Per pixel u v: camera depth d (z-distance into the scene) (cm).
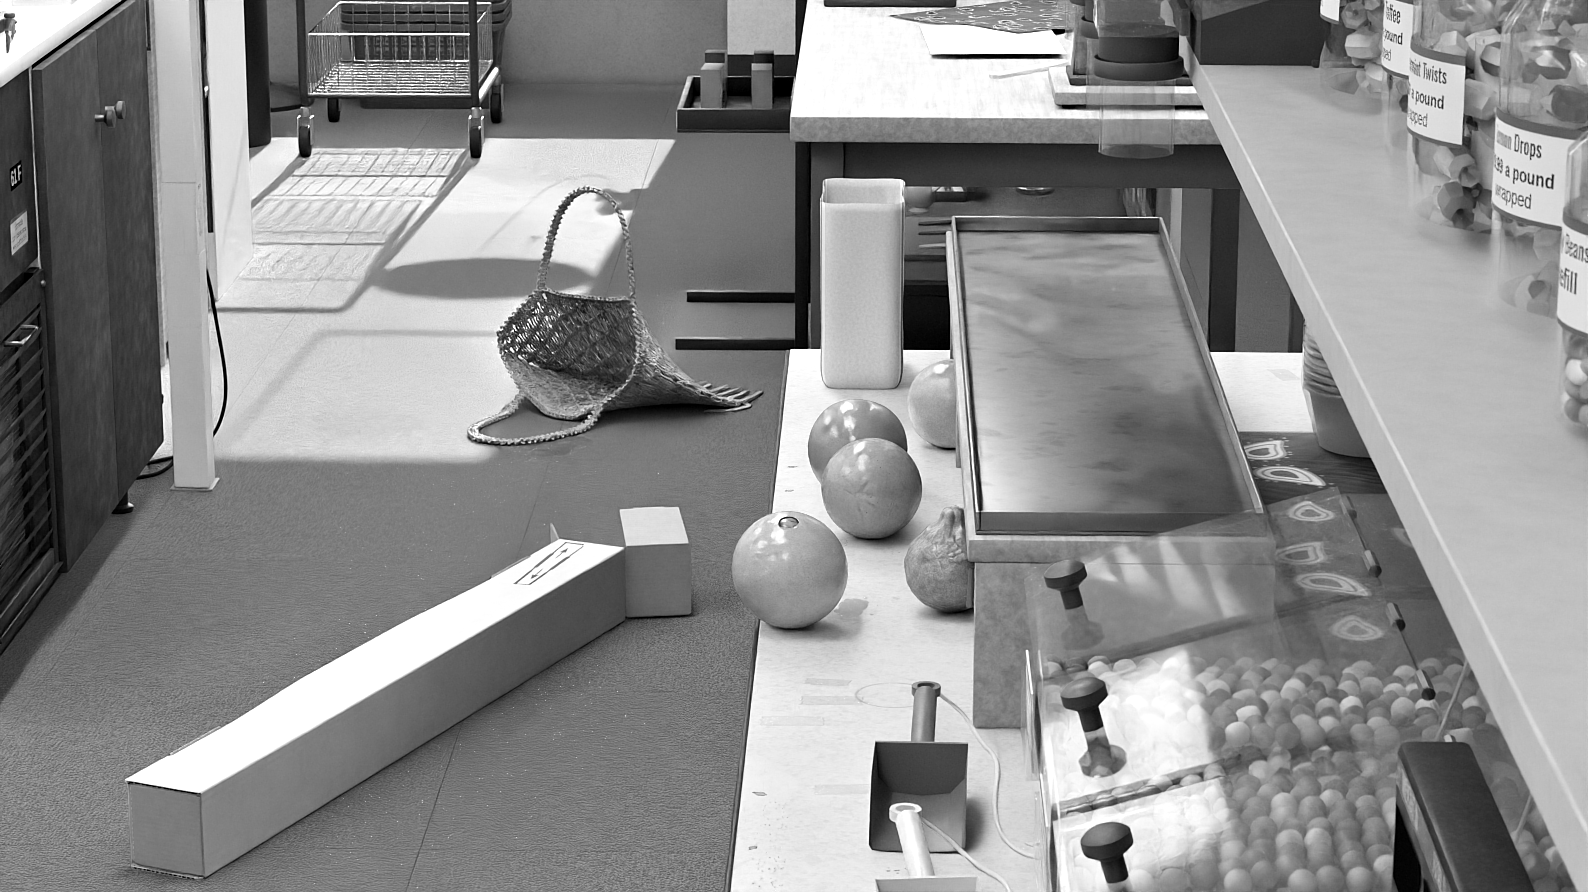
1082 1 268.1
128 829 462.3
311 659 527.5
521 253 794.1
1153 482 251.5
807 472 303.4
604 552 539.8
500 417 657.2
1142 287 310.0
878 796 227.2
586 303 660.3
